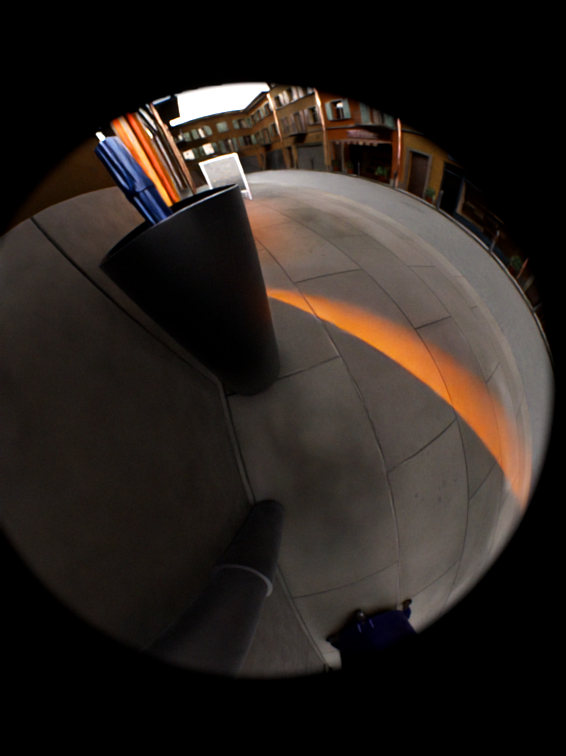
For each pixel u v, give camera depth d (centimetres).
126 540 7.9
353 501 35.7
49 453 5.3
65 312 8.8
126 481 12.2
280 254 75.5
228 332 23.5
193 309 17.6
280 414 48.9
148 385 22.0
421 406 38.9
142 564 7.3
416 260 59.3
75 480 6.7
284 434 46.7
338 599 20.0
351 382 47.3
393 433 39.2
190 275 13.6
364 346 50.0
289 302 62.0
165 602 5.1
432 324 45.7
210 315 19.4
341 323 54.5
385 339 49.0
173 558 11.0
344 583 23.5
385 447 38.6
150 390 22.1
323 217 90.4
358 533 31.2
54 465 5.3
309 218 91.6
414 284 53.8
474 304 39.9
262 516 29.7
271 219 99.4
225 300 18.5
